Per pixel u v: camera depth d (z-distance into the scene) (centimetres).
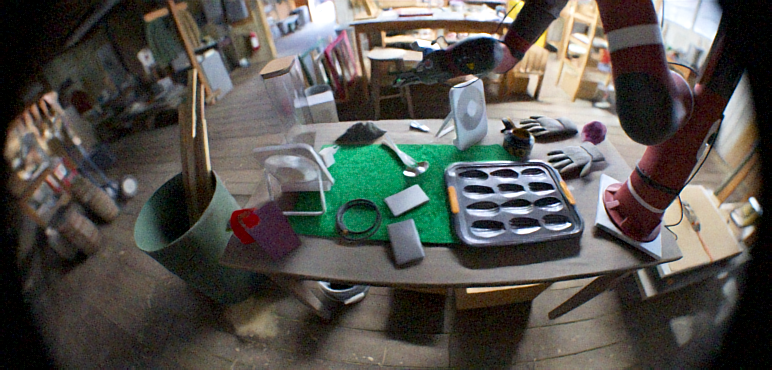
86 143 335.4
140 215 89.8
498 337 95.9
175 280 128.1
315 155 54.8
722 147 142.8
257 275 121.2
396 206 60.5
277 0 629.8
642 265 39.7
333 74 242.0
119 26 368.8
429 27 199.6
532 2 44.0
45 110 404.0
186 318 110.1
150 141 287.4
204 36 422.0
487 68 50.1
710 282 73.7
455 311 108.3
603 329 84.6
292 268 52.3
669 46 198.5
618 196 49.0
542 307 101.3
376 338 103.3
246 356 97.2
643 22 20.9
